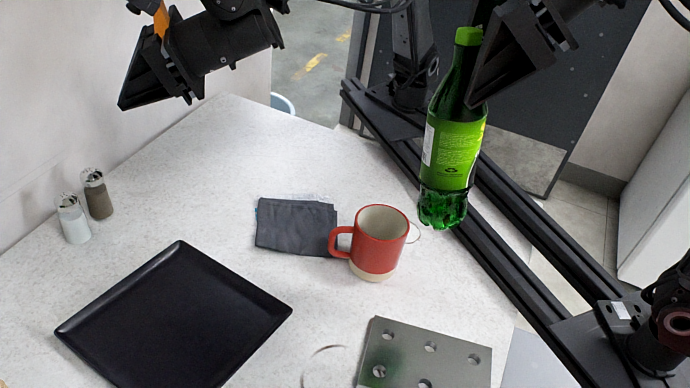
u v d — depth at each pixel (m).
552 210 2.138
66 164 0.785
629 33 1.649
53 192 0.781
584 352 0.662
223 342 0.649
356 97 1.061
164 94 0.580
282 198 0.870
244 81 1.203
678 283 0.573
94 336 0.632
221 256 0.764
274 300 0.696
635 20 1.618
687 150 1.622
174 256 0.741
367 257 0.725
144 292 0.690
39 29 0.647
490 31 0.442
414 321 0.722
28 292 0.675
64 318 0.654
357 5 0.558
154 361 0.618
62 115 0.740
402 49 0.908
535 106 1.939
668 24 1.756
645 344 0.625
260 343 0.642
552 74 1.838
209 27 0.530
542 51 0.441
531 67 0.459
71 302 0.673
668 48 1.802
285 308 0.690
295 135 1.016
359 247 0.723
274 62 2.771
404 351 0.668
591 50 1.732
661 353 0.609
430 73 0.952
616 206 2.216
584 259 0.803
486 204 0.933
